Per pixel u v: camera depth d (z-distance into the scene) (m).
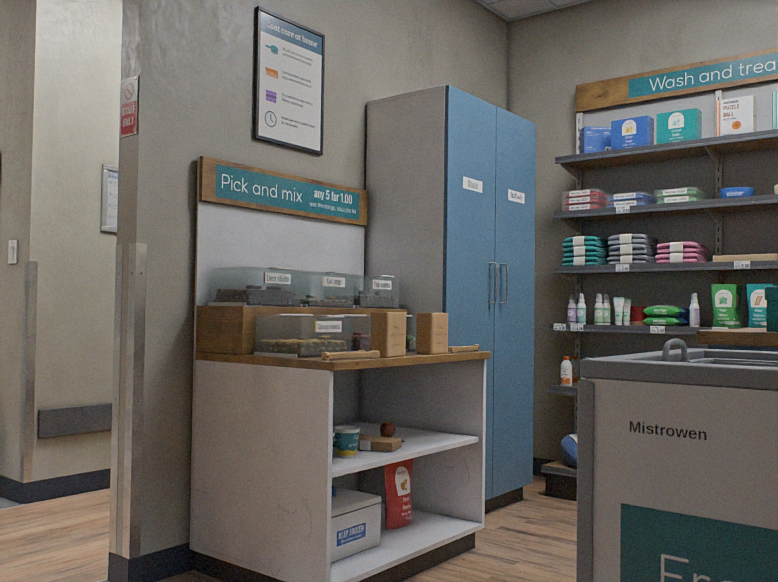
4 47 3.743
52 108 3.605
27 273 3.519
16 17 3.671
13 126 3.656
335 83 3.260
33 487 3.520
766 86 3.546
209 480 2.566
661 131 3.602
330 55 3.235
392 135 3.311
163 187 2.563
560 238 4.232
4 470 3.611
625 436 1.149
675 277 3.785
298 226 3.040
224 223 2.739
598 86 4.039
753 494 1.034
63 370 3.644
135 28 2.520
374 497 2.623
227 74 2.786
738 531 1.044
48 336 3.585
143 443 2.496
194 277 2.664
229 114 2.793
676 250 3.532
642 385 1.135
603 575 1.164
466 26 4.110
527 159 3.683
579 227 4.100
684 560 1.088
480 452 2.938
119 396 2.515
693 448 1.086
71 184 3.680
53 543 2.913
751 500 1.035
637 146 3.675
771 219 3.517
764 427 1.028
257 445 2.420
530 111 4.374
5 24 3.744
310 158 3.134
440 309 3.124
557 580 2.589
